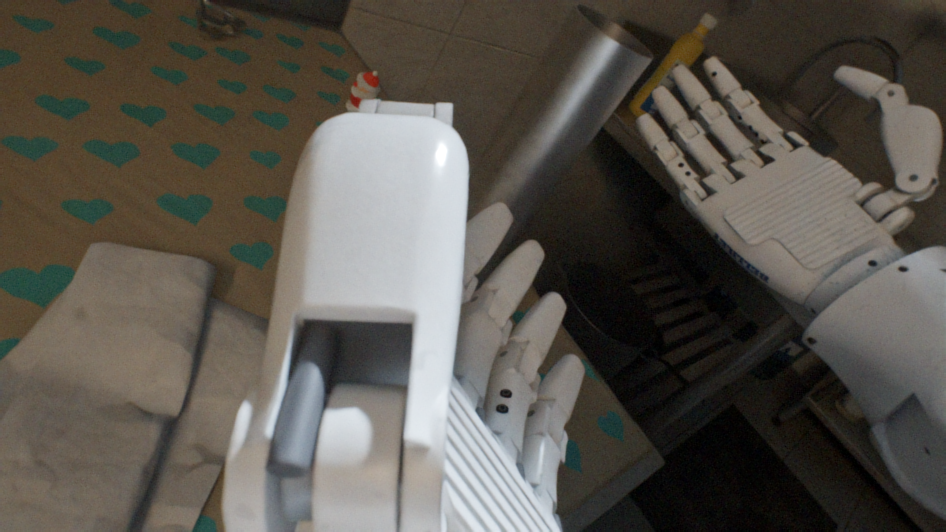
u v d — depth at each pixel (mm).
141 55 478
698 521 1669
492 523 75
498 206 182
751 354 990
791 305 909
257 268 375
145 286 296
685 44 1081
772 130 339
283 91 551
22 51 410
